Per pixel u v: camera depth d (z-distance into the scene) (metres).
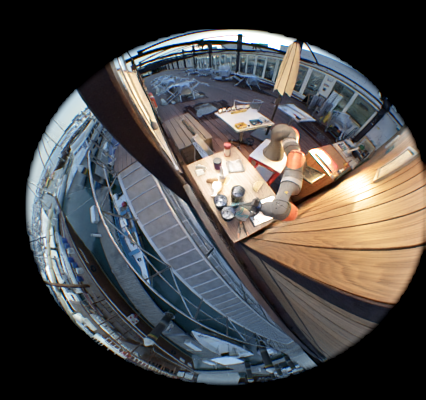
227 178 1.163
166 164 0.575
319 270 0.167
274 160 1.181
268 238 0.733
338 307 0.084
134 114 0.234
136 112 0.250
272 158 1.166
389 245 0.061
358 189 0.399
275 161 1.192
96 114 0.121
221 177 1.129
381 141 1.290
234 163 1.195
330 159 1.040
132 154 0.387
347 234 0.202
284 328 0.548
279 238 0.587
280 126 0.806
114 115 0.179
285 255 0.341
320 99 1.876
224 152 1.171
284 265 0.284
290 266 0.255
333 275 0.126
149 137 0.370
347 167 1.063
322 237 0.292
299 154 0.627
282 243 0.498
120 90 0.108
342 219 0.293
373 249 0.094
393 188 0.120
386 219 0.104
